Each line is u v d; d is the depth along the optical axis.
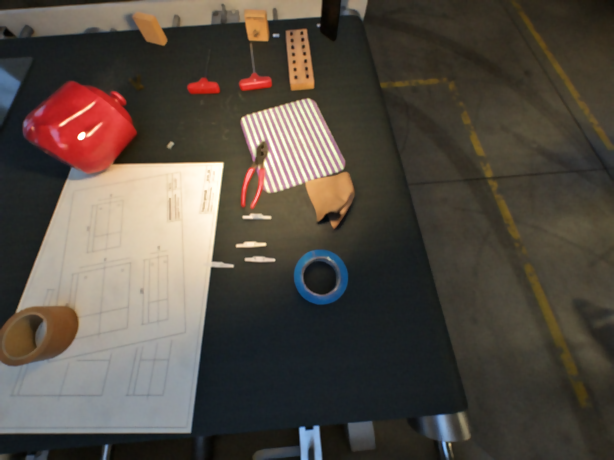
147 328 0.460
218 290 0.483
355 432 0.502
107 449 0.429
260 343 0.448
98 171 0.548
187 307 0.472
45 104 0.460
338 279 0.455
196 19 0.889
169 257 0.508
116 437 0.401
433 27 2.052
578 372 1.142
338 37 0.750
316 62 0.712
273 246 0.514
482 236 1.388
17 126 0.645
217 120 0.640
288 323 0.459
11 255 0.517
